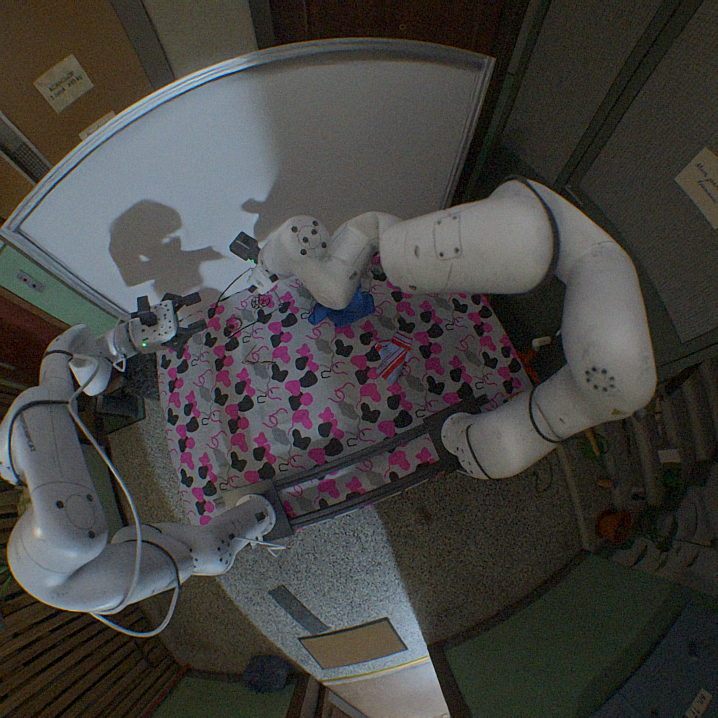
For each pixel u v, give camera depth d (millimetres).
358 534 1224
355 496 629
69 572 67
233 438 674
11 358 501
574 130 458
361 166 548
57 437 112
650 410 1007
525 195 142
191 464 643
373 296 817
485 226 150
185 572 224
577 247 177
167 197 384
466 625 996
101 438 1302
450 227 172
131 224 378
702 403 729
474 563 1154
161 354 750
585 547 1080
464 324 792
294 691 639
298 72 253
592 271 151
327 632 996
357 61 257
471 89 349
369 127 437
